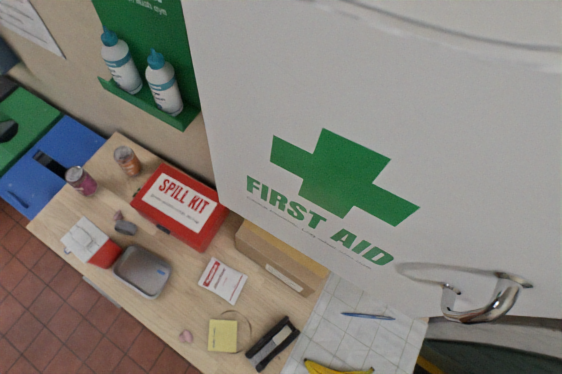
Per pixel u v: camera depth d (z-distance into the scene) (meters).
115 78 0.706
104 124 1.315
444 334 0.909
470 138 0.218
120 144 1.207
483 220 0.272
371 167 0.300
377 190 0.323
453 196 0.269
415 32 0.189
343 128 0.282
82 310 1.785
